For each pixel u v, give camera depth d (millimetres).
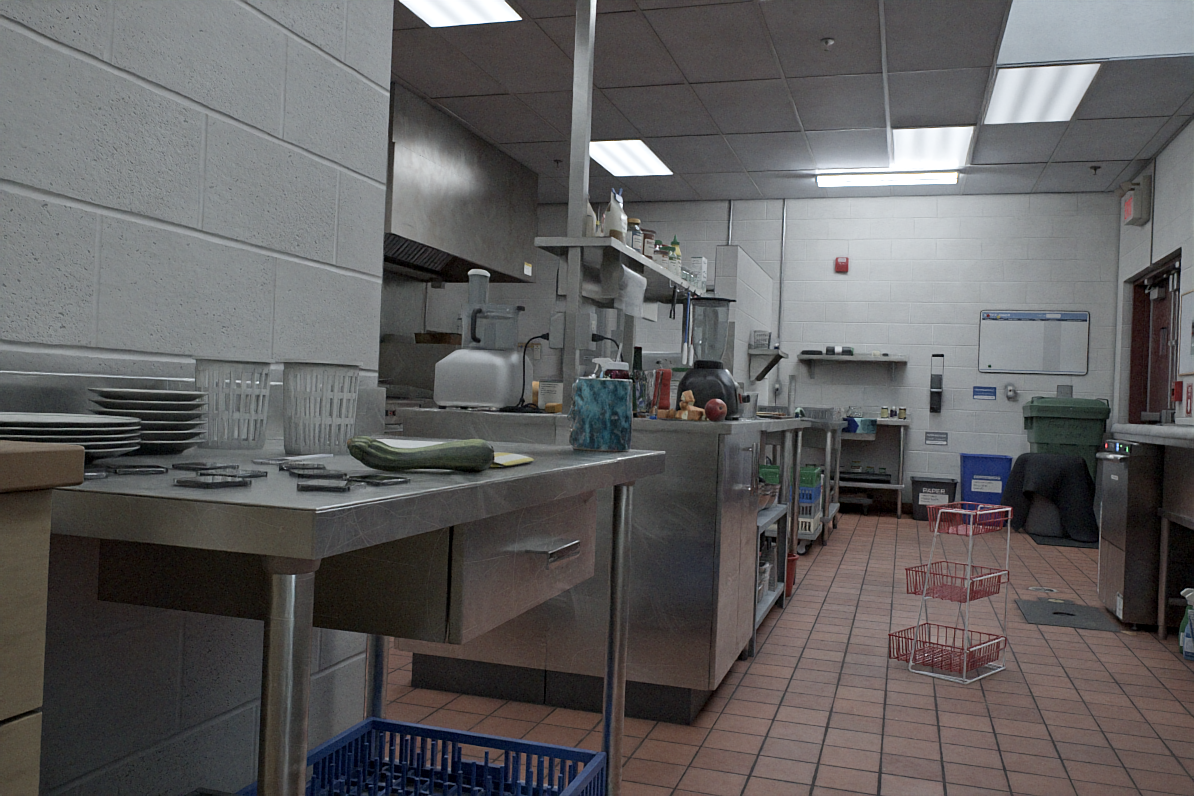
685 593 2950
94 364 1388
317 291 1903
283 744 841
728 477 3002
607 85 6483
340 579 1166
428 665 3200
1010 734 2979
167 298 1519
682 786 2471
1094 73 5860
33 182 1280
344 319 1998
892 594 5182
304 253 1858
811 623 4403
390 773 1855
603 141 7853
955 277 9277
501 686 3123
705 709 3101
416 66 6262
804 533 6350
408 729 1947
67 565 1356
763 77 6197
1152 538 4484
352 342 2030
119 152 1417
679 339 14142
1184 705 3362
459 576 1118
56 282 1321
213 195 1610
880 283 9478
